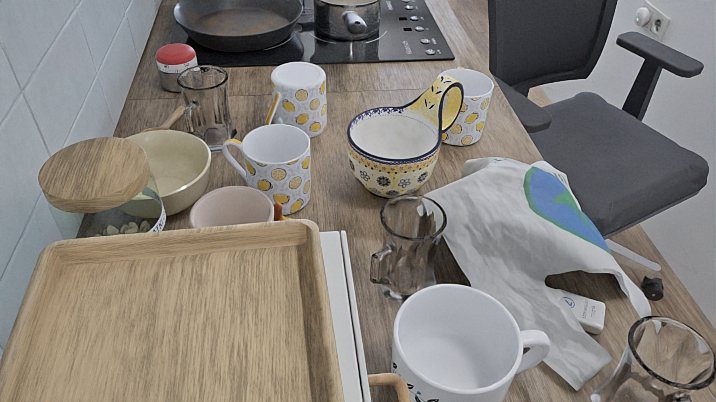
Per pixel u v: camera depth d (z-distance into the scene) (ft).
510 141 2.672
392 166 2.104
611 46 6.936
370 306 1.899
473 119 2.520
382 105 2.878
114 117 2.610
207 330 1.126
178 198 2.058
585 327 1.833
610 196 4.356
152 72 3.056
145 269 1.242
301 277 1.240
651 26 6.108
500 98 2.972
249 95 2.912
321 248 1.219
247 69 3.117
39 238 1.783
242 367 1.066
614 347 1.807
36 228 1.767
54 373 1.043
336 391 0.957
